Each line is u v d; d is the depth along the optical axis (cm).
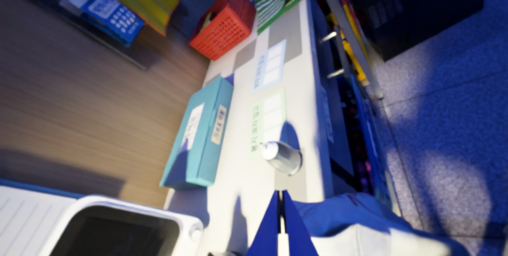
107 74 44.1
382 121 102.5
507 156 68.5
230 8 51.1
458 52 93.5
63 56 39.0
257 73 43.3
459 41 95.4
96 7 38.7
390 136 96.7
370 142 69.7
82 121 38.2
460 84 87.2
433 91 93.0
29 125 32.7
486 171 70.2
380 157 77.5
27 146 31.8
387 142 96.3
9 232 26.9
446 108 86.6
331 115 34.8
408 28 100.3
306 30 38.3
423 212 76.3
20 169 30.6
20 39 35.0
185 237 29.7
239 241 26.0
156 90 52.0
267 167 28.7
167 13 52.0
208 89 47.3
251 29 57.4
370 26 98.9
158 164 46.7
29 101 33.5
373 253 17.6
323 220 16.3
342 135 36.4
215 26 55.4
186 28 67.4
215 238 29.2
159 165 46.8
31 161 31.7
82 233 22.6
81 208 22.8
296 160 24.5
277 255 8.5
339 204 19.5
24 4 36.8
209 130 38.2
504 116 73.5
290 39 40.8
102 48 45.0
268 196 26.2
